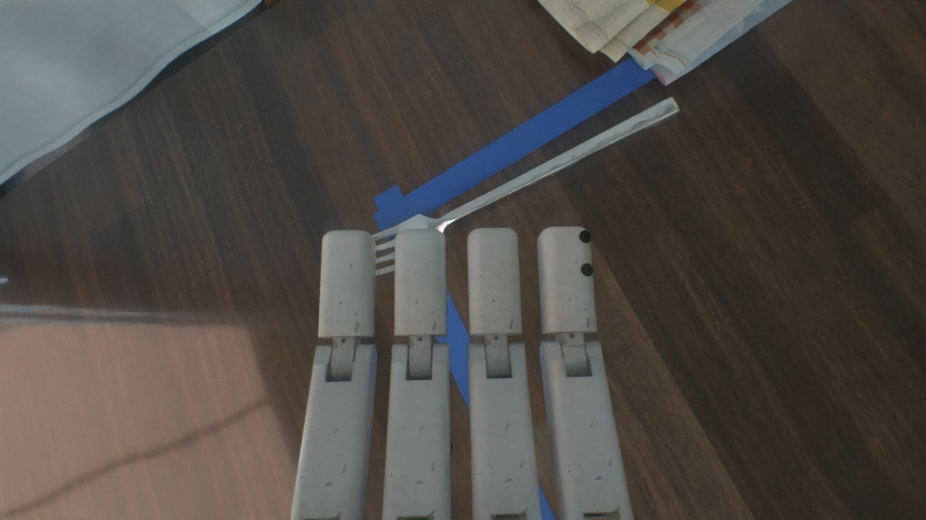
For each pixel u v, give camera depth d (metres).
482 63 0.283
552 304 0.127
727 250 0.232
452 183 0.276
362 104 0.301
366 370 0.122
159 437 0.304
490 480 0.107
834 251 0.220
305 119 0.311
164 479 0.298
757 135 0.236
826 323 0.217
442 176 0.278
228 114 0.329
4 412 0.343
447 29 0.293
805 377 0.216
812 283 0.220
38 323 0.347
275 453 0.280
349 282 0.127
